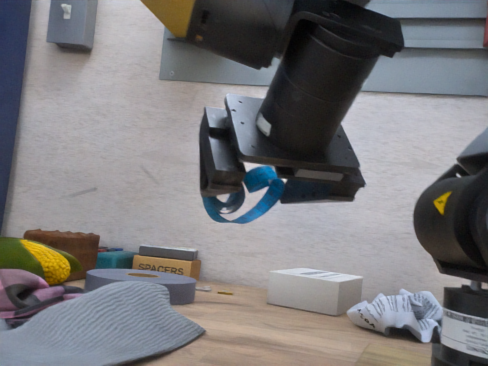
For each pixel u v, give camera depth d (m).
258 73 0.999
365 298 0.932
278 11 0.350
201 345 0.476
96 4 1.067
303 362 0.457
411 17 0.948
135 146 1.036
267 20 0.350
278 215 0.972
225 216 0.990
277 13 0.350
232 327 0.569
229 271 0.980
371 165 0.950
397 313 0.627
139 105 1.042
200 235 0.996
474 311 0.373
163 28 1.046
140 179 1.028
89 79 1.066
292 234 0.965
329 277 0.766
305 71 0.371
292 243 0.963
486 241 0.355
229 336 0.524
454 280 0.909
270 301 0.759
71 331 0.416
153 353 0.413
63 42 1.029
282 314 0.688
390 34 0.368
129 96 1.047
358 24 0.363
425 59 0.946
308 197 0.483
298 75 0.377
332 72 0.365
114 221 1.030
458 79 0.932
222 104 1.011
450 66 0.937
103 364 0.368
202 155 0.478
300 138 0.403
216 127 0.434
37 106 1.081
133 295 0.479
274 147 0.413
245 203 0.986
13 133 1.053
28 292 0.517
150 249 0.907
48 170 1.064
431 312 0.665
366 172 0.950
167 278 0.711
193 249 0.929
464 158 0.430
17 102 1.057
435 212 0.389
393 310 0.626
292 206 0.969
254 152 0.401
